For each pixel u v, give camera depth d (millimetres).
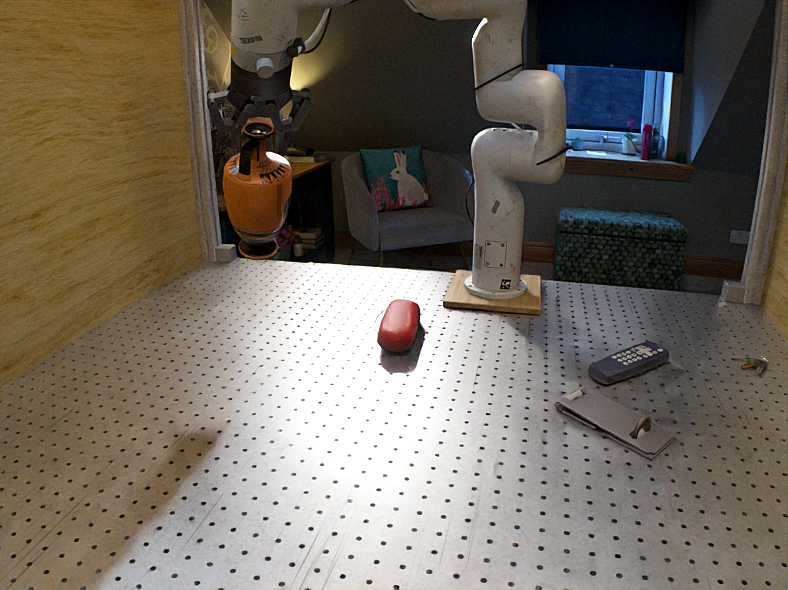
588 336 923
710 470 586
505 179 993
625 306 1039
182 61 1162
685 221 3312
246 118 695
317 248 3516
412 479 605
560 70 3516
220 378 817
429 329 964
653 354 811
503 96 897
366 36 2645
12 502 545
